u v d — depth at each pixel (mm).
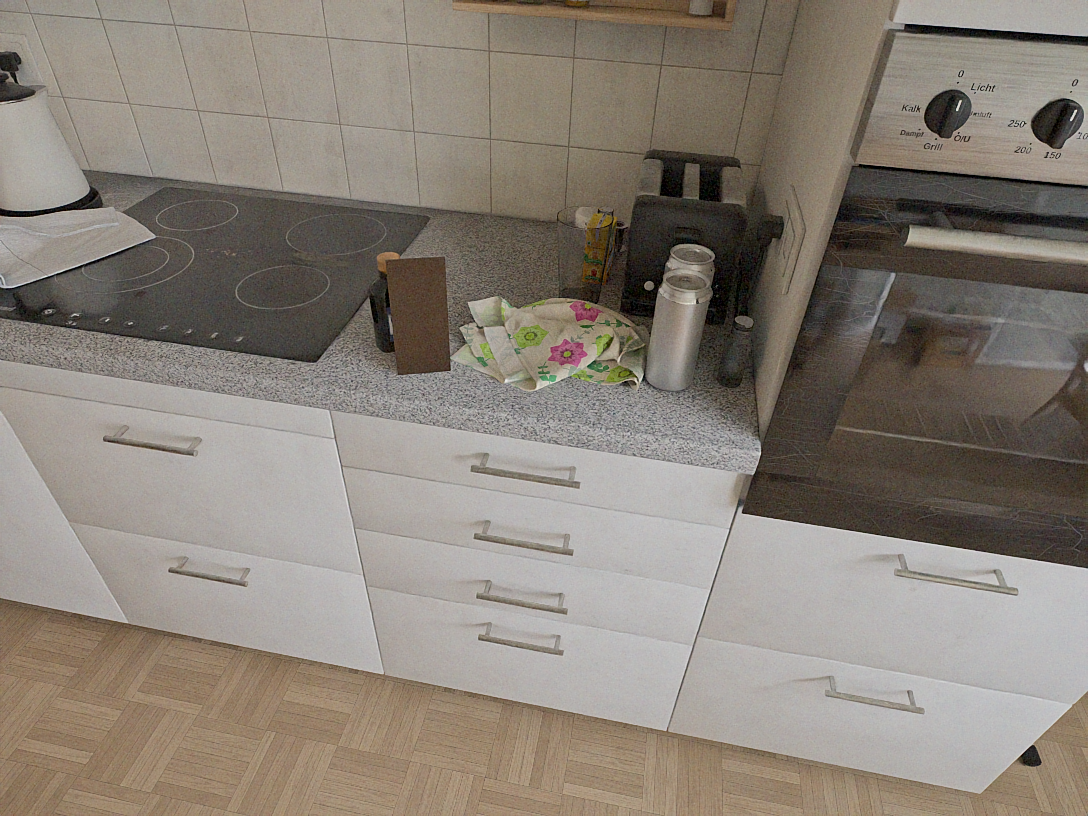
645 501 982
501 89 1219
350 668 1560
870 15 642
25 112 1169
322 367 945
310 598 1310
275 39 1238
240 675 1537
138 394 1042
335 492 1099
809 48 920
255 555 1259
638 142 1232
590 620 1186
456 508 1069
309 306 1062
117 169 1467
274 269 1152
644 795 1370
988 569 941
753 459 849
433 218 1350
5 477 1248
